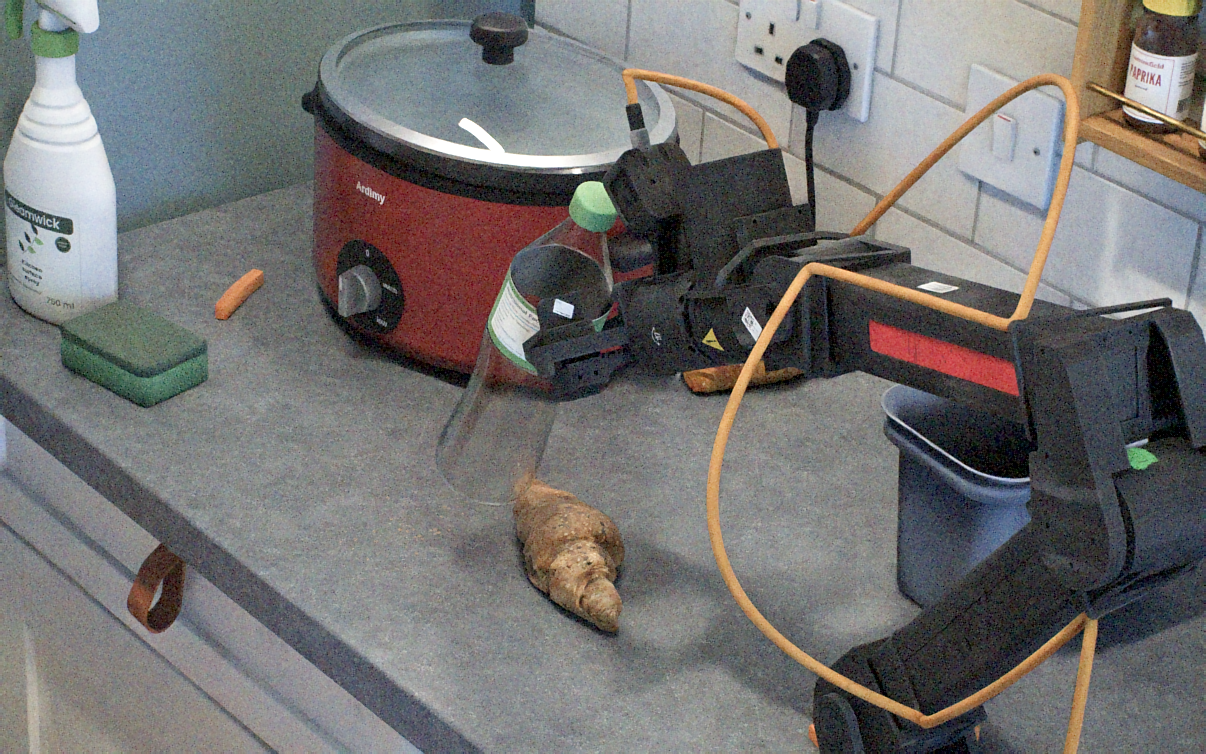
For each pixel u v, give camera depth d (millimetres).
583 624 1852
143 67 2287
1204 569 1958
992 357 1408
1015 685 1822
